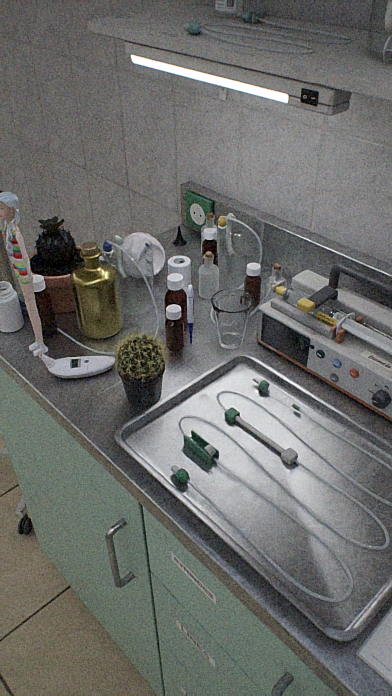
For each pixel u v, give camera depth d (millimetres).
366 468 782
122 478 792
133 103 1358
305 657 610
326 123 993
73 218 1843
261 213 1187
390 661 587
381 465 786
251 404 882
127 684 1400
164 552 812
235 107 1128
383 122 912
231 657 804
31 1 1482
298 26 892
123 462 799
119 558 1007
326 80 677
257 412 868
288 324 921
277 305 942
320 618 602
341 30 863
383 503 737
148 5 1180
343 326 882
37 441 1070
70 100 1552
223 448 813
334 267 934
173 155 1334
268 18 952
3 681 1412
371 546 689
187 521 723
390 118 901
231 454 804
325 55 733
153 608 996
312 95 704
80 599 1570
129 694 1383
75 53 1440
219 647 818
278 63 716
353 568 667
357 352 861
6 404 1122
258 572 647
